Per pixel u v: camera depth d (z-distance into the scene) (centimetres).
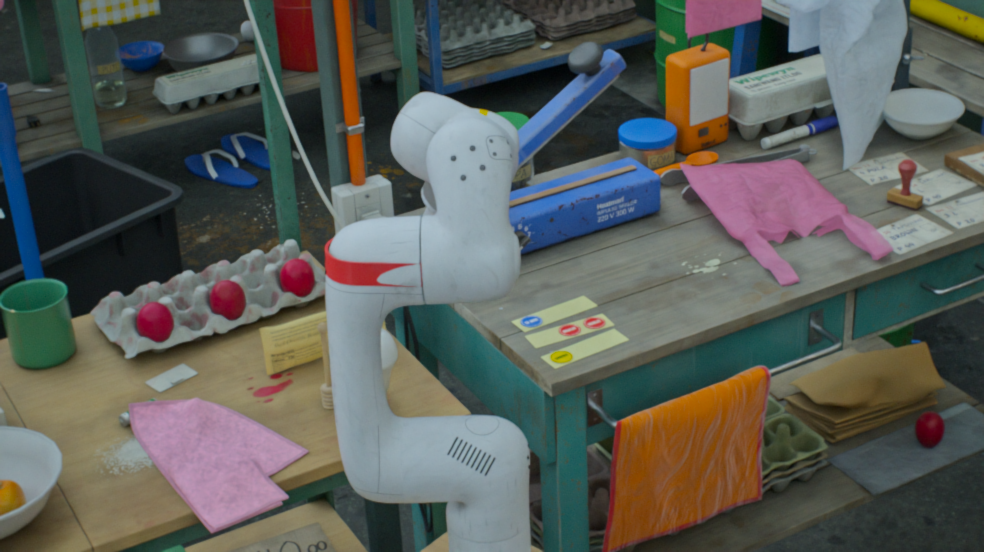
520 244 218.6
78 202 366.2
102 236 326.8
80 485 181.3
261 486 178.6
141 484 181.0
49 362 202.2
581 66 216.9
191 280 211.2
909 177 228.1
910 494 293.7
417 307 226.4
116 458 185.5
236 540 235.9
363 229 146.8
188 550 234.4
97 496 179.4
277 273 212.0
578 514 209.1
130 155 434.8
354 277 145.5
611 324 206.1
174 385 198.2
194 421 188.4
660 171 239.6
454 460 152.0
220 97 409.4
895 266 217.4
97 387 198.7
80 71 382.6
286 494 183.7
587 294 213.1
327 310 148.9
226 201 408.4
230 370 200.7
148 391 197.4
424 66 444.8
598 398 203.1
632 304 210.4
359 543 234.1
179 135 444.8
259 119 451.9
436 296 146.9
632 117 442.2
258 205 405.7
